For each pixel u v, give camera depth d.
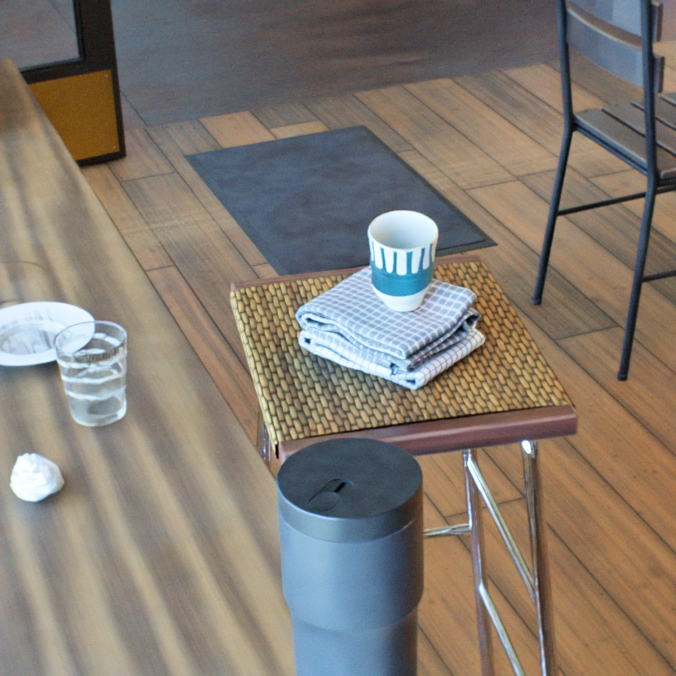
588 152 4.470
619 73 3.177
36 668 1.099
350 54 5.275
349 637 0.902
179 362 1.466
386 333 1.848
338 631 0.898
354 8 5.714
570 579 2.784
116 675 1.089
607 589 2.756
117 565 1.198
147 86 5.070
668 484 3.028
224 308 3.721
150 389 1.425
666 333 3.543
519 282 3.785
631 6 3.071
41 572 1.194
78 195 1.811
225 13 5.714
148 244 4.041
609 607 2.713
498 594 2.754
